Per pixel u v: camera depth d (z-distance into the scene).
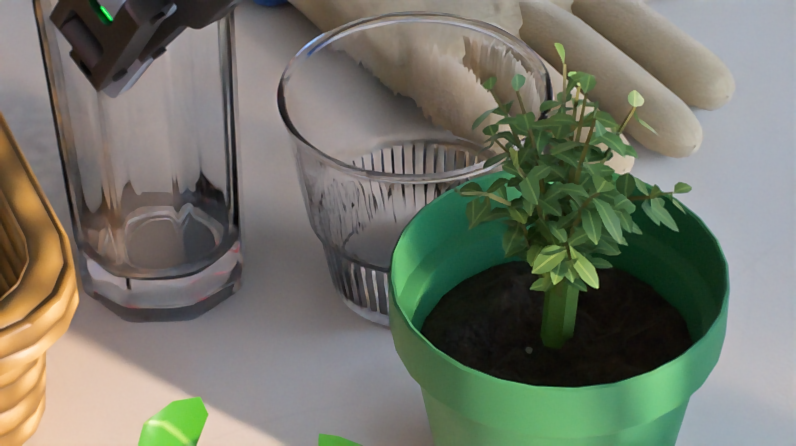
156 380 0.777
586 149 0.637
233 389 0.773
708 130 0.874
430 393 0.665
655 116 0.852
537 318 0.702
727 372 0.774
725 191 0.847
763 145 0.867
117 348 0.789
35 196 0.741
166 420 0.501
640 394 0.647
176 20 0.660
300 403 0.767
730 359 0.779
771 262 0.816
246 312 0.802
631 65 0.870
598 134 0.629
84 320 0.800
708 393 0.767
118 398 0.771
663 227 0.711
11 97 0.898
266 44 0.922
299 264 0.820
